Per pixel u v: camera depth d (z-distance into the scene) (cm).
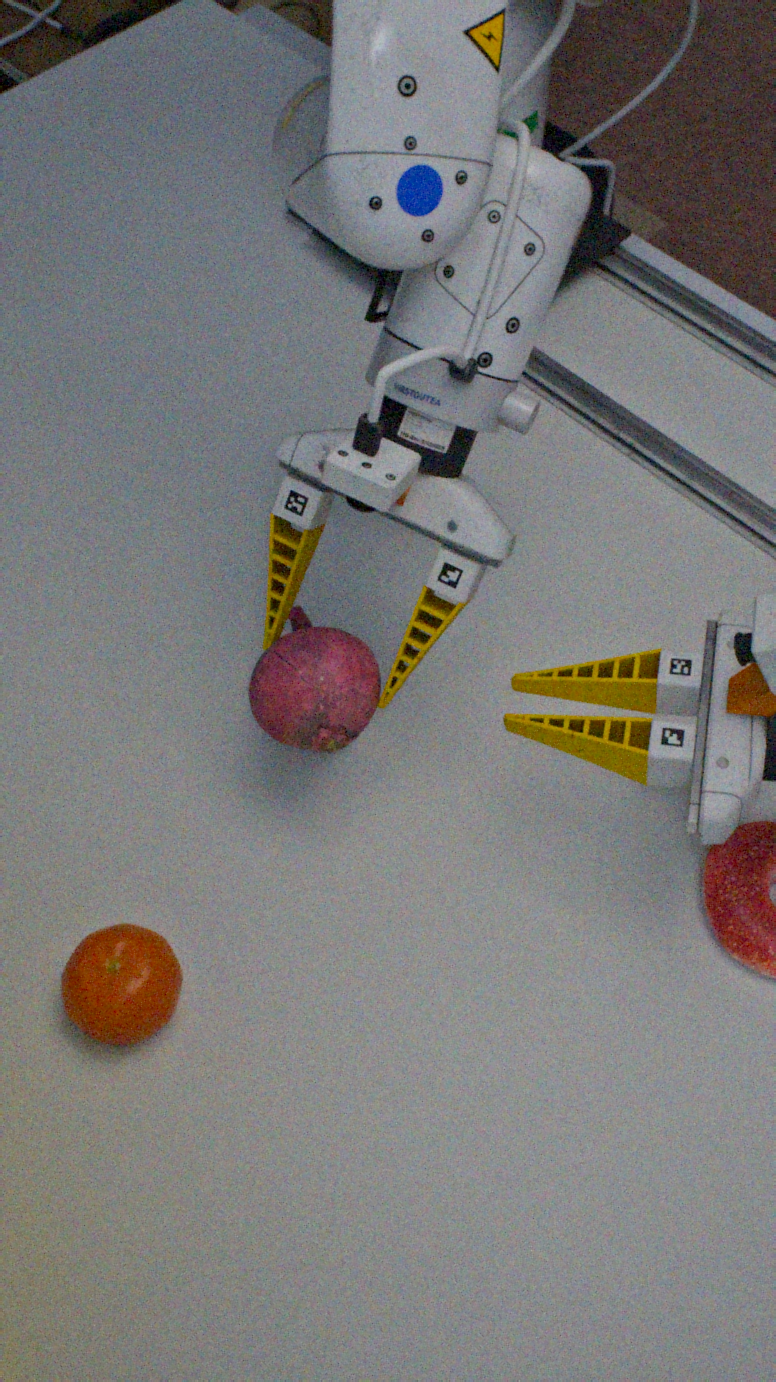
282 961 74.9
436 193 55.6
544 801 80.5
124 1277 66.1
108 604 88.2
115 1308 65.4
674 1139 69.8
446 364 64.7
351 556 90.5
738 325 99.8
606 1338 64.8
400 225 55.9
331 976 74.5
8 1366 64.0
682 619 87.8
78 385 98.9
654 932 76.0
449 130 54.6
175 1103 70.7
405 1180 68.6
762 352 98.3
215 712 83.7
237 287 104.8
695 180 235.1
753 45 256.8
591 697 72.1
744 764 65.6
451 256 63.3
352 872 77.9
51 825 79.4
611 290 104.8
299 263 106.3
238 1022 73.0
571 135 239.7
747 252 224.9
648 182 234.7
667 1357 64.3
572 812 80.1
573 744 69.7
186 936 75.7
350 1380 63.7
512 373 66.4
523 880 77.7
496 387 66.0
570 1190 68.4
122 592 88.7
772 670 62.5
